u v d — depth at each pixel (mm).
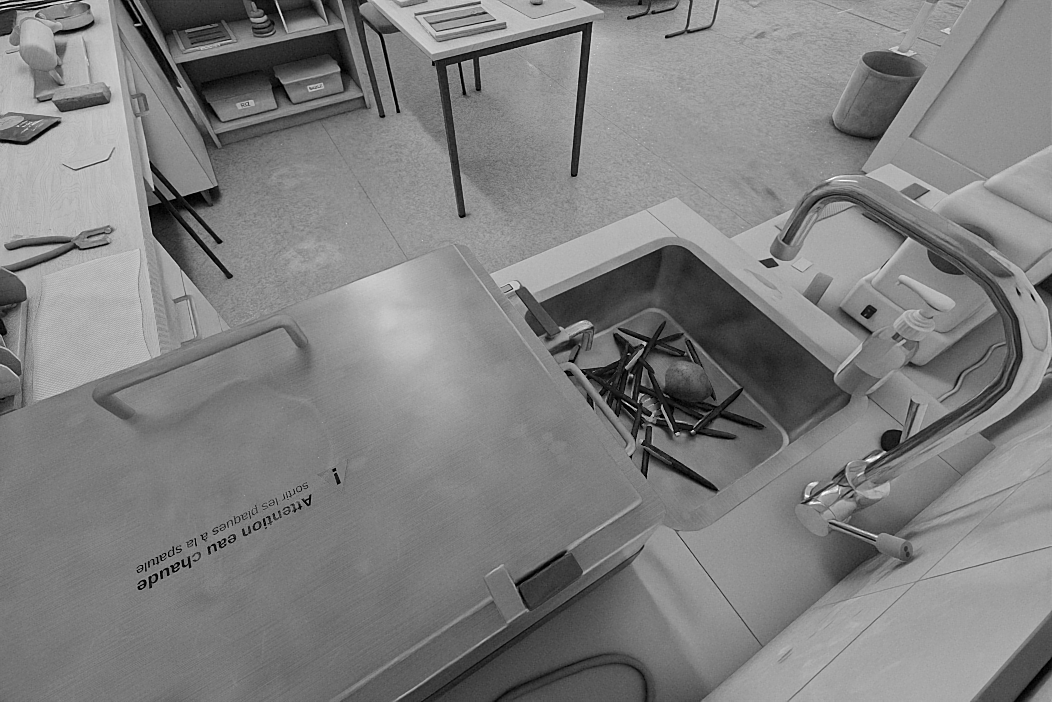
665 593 492
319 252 2097
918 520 511
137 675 288
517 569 323
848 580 478
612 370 839
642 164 2496
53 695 282
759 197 2320
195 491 357
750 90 2983
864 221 1052
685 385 759
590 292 792
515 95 2960
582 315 829
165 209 2288
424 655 303
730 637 468
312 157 2553
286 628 303
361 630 302
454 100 2926
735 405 807
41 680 287
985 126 1947
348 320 458
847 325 873
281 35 2407
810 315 719
